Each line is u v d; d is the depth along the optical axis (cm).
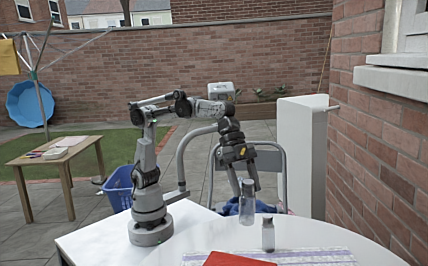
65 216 264.4
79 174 358.4
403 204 101.9
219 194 283.8
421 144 91.0
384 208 114.7
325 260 79.7
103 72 627.5
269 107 572.2
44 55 623.0
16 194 316.7
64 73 630.9
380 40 112.5
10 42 339.9
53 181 342.7
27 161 243.7
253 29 596.1
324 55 604.8
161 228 97.5
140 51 614.3
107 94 639.1
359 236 89.5
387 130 109.1
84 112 650.9
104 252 95.6
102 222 113.0
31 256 214.2
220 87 106.8
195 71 620.4
